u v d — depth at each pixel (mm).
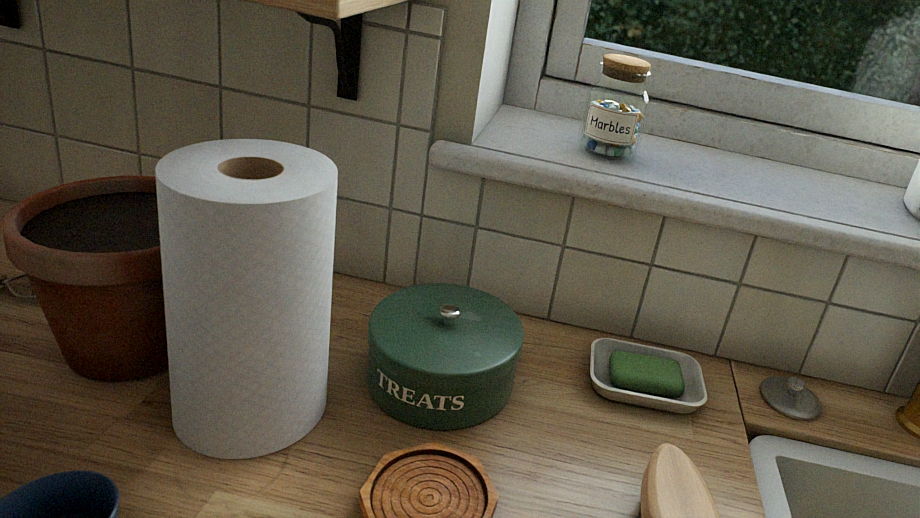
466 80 679
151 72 707
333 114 700
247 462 508
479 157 678
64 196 569
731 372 744
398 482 506
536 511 517
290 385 504
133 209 577
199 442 502
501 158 681
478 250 744
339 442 543
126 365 551
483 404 584
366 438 553
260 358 477
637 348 722
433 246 748
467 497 506
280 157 501
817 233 667
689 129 861
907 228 715
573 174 678
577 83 876
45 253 476
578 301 755
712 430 645
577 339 747
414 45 662
